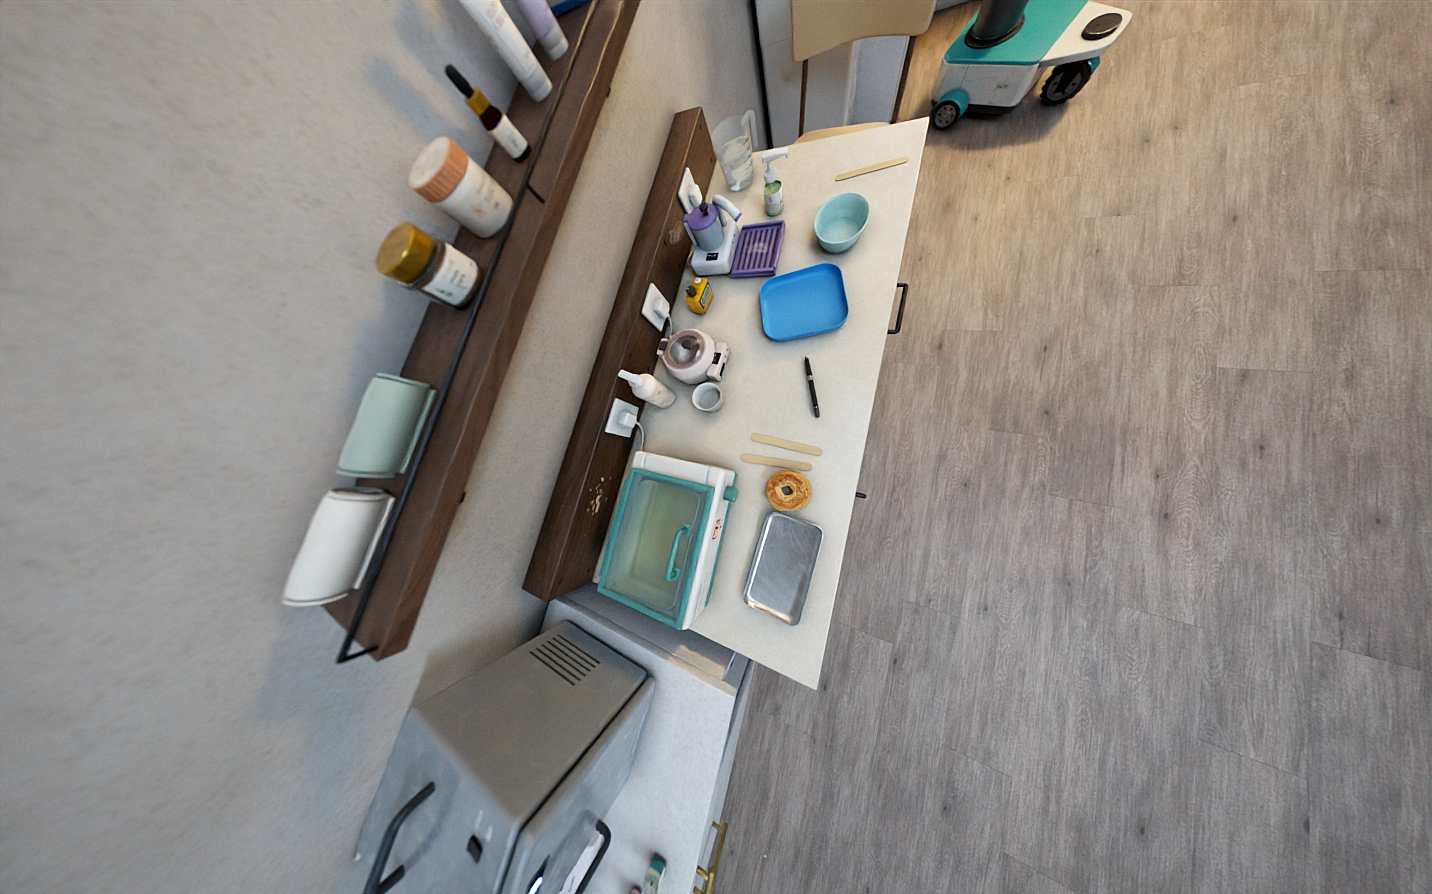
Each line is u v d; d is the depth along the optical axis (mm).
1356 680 719
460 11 341
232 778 300
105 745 238
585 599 668
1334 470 793
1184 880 744
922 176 1355
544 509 593
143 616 242
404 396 291
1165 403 931
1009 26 1104
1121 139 1117
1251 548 814
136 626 240
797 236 664
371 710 396
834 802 1010
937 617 1016
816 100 1123
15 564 198
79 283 199
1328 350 839
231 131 235
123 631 236
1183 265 983
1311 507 794
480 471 464
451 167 285
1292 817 711
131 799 253
